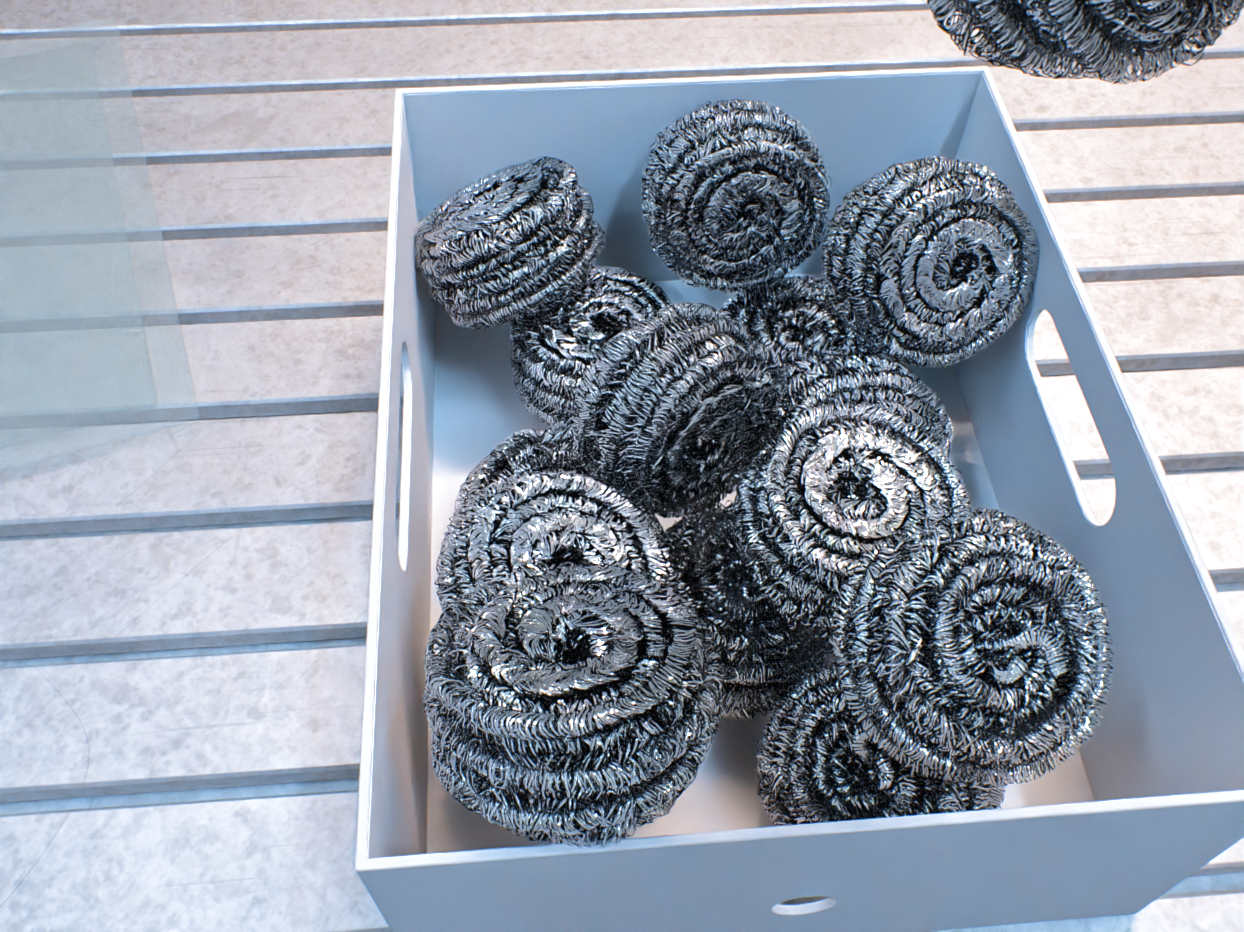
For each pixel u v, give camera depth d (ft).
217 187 2.024
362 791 0.997
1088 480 1.685
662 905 1.126
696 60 2.260
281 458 1.686
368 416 1.734
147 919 1.309
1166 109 2.193
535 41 2.288
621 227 1.791
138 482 1.657
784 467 1.273
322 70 2.223
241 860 1.348
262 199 2.008
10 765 1.411
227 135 2.107
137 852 1.352
